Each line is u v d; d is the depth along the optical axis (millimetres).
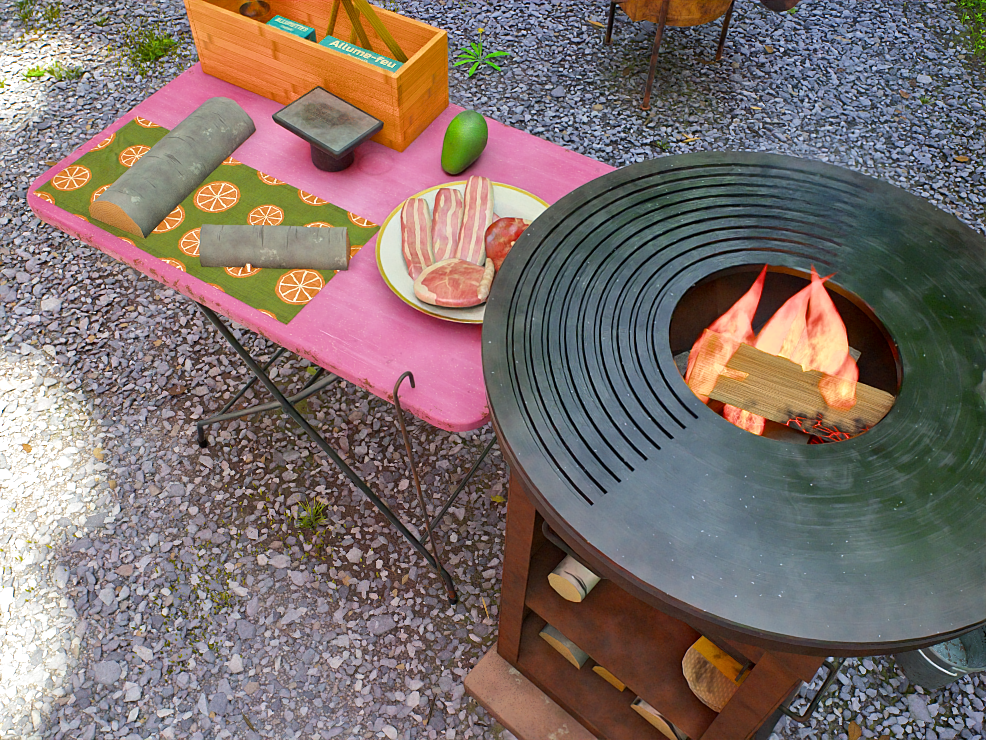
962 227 1060
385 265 1194
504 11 2962
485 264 1214
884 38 2905
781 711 1422
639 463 853
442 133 1426
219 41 1430
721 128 2617
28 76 2655
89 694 1591
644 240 1034
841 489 840
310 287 1220
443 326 1185
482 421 1106
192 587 1723
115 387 1997
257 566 1748
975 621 765
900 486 844
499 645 1571
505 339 941
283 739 1558
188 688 1607
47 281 2194
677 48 2842
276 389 1466
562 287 987
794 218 1062
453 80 2721
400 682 1620
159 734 1564
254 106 1456
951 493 841
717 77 2765
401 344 1165
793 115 2638
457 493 1679
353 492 1851
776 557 797
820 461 859
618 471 847
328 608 1703
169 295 2159
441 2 2962
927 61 2843
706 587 778
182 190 1310
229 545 1765
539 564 1403
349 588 1728
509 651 1554
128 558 1753
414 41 1397
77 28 2835
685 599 771
